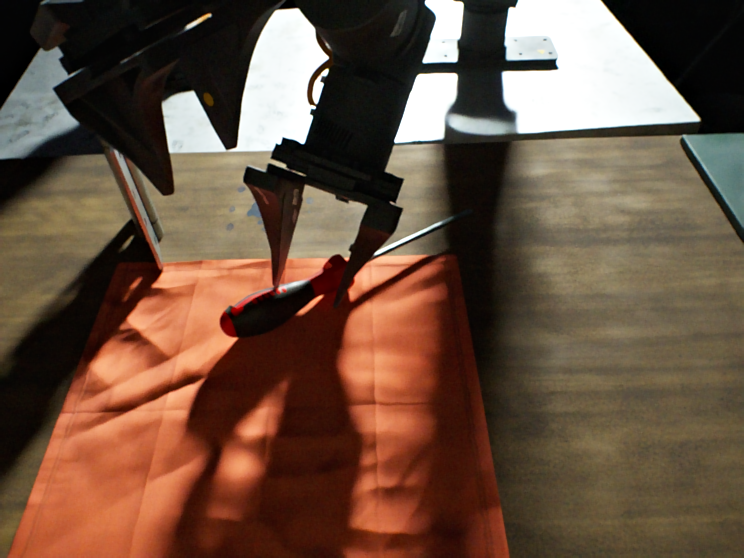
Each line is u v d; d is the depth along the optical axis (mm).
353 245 394
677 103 727
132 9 281
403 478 366
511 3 749
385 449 379
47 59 877
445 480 364
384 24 307
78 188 584
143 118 318
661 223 516
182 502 362
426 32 372
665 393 401
